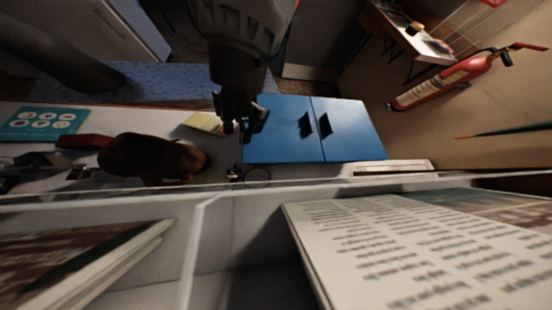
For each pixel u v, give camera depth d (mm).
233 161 379
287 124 291
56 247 69
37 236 80
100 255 62
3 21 339
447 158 716
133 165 220
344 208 106
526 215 88
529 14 495
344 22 1110
